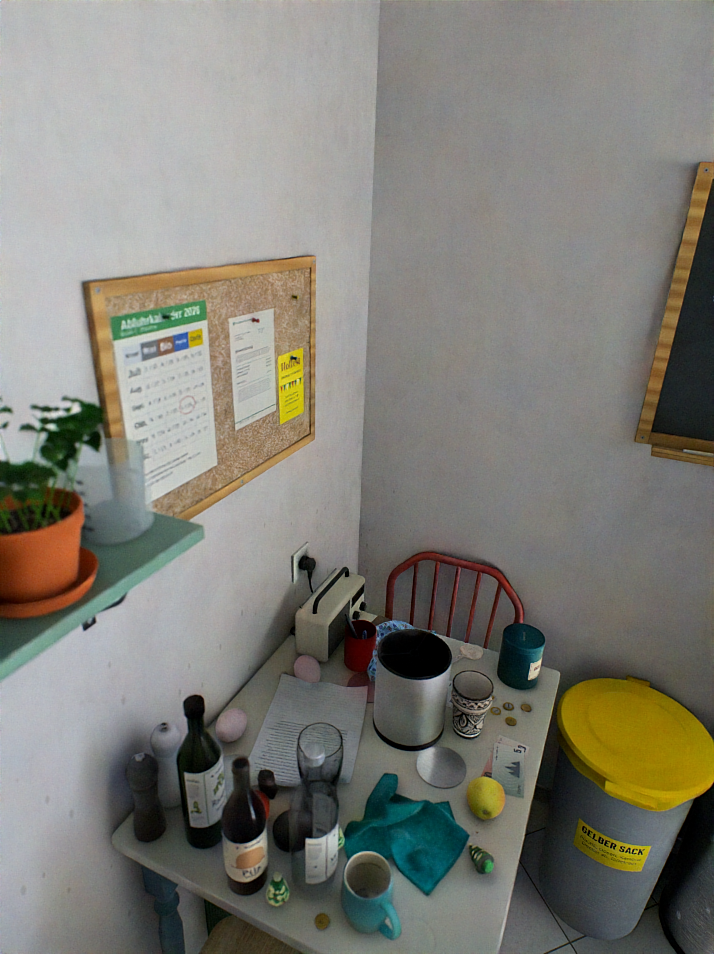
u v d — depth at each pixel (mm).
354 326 1597
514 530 1709
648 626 1647
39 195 724
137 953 1249
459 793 1175
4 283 706
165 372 963
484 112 1369
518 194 1400
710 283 1299
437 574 1793
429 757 1246
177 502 1056
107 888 1113
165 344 951
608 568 1635
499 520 1717
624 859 1481
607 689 1629
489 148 1391
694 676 1644
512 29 1292
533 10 1265
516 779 1207
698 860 1520
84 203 782
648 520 1545
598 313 1421
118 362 871
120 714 1049
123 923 1182
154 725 1145
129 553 778
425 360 1637
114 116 797
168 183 906
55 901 994
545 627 1780
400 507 1838
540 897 1736
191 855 1047
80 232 785
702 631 1590
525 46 1293
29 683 856
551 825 1653
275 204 1165
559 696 1846
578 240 1383
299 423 1403
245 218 1090
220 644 1303
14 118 679
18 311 729
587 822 1497
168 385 975
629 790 1359
